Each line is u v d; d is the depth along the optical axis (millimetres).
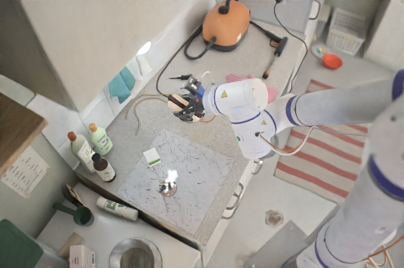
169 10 653
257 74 1359
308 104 737
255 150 861
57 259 870
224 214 1258
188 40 1520
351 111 596
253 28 1586
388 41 2416
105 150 1100
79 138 1045
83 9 418
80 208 991
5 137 542
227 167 1071
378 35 2424
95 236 971
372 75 2623
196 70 1384
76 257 814
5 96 615
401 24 2216
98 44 487
